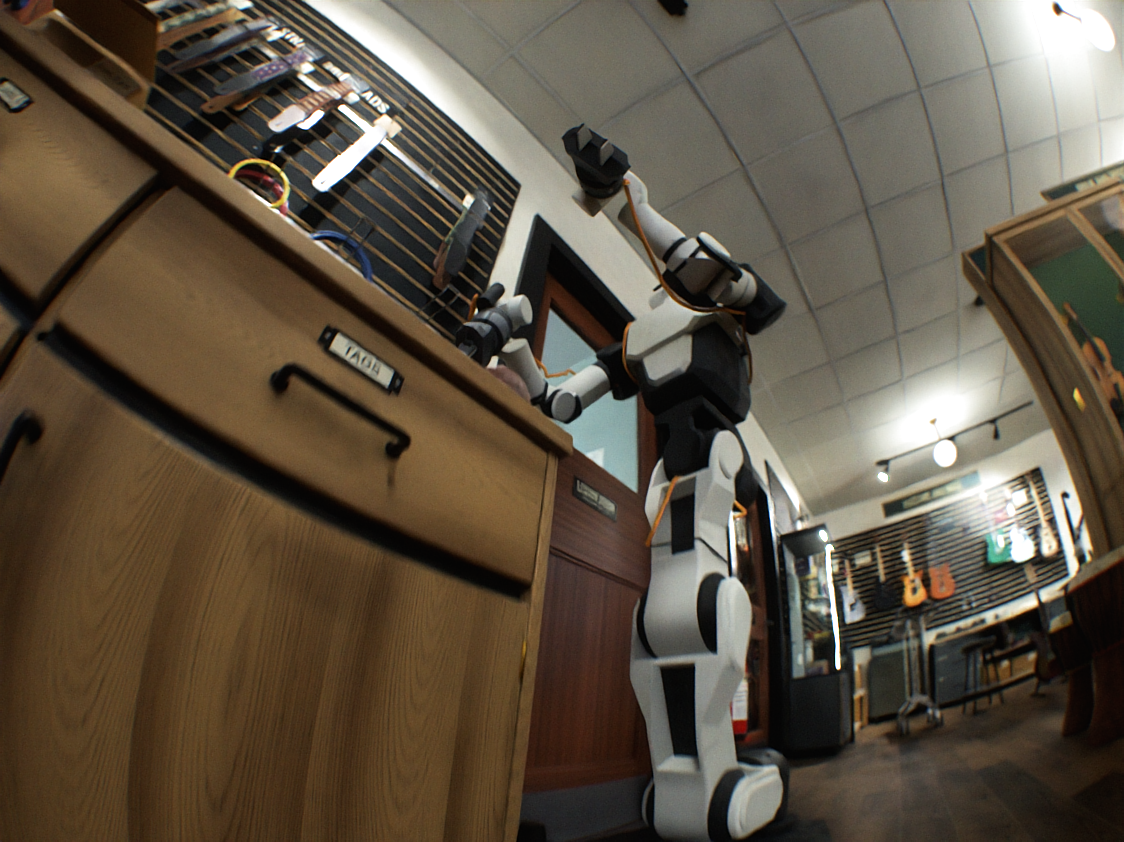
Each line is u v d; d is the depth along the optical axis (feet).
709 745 1.773
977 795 1.702
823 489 15.820
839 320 9.147
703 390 3.066
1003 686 7.461
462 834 0.935
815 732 7.302
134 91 0.838
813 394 11.426
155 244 0.799
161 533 0.696
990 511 11.720
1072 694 1.727
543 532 1.670
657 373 3.286
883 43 3.923
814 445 13.440
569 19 4.954
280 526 0.938
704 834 1.529
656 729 1.992
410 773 0.927
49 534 0.468
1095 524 2.328
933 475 14.225
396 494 1.236
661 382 3.256
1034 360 3.655
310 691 0.839
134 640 0.563
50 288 0.546
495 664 1.289
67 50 0.460
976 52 3.052
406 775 0.916
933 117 4.612
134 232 0.745
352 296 1.260
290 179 2.739
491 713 1.204
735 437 2.959
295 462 1.021
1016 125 3.693
